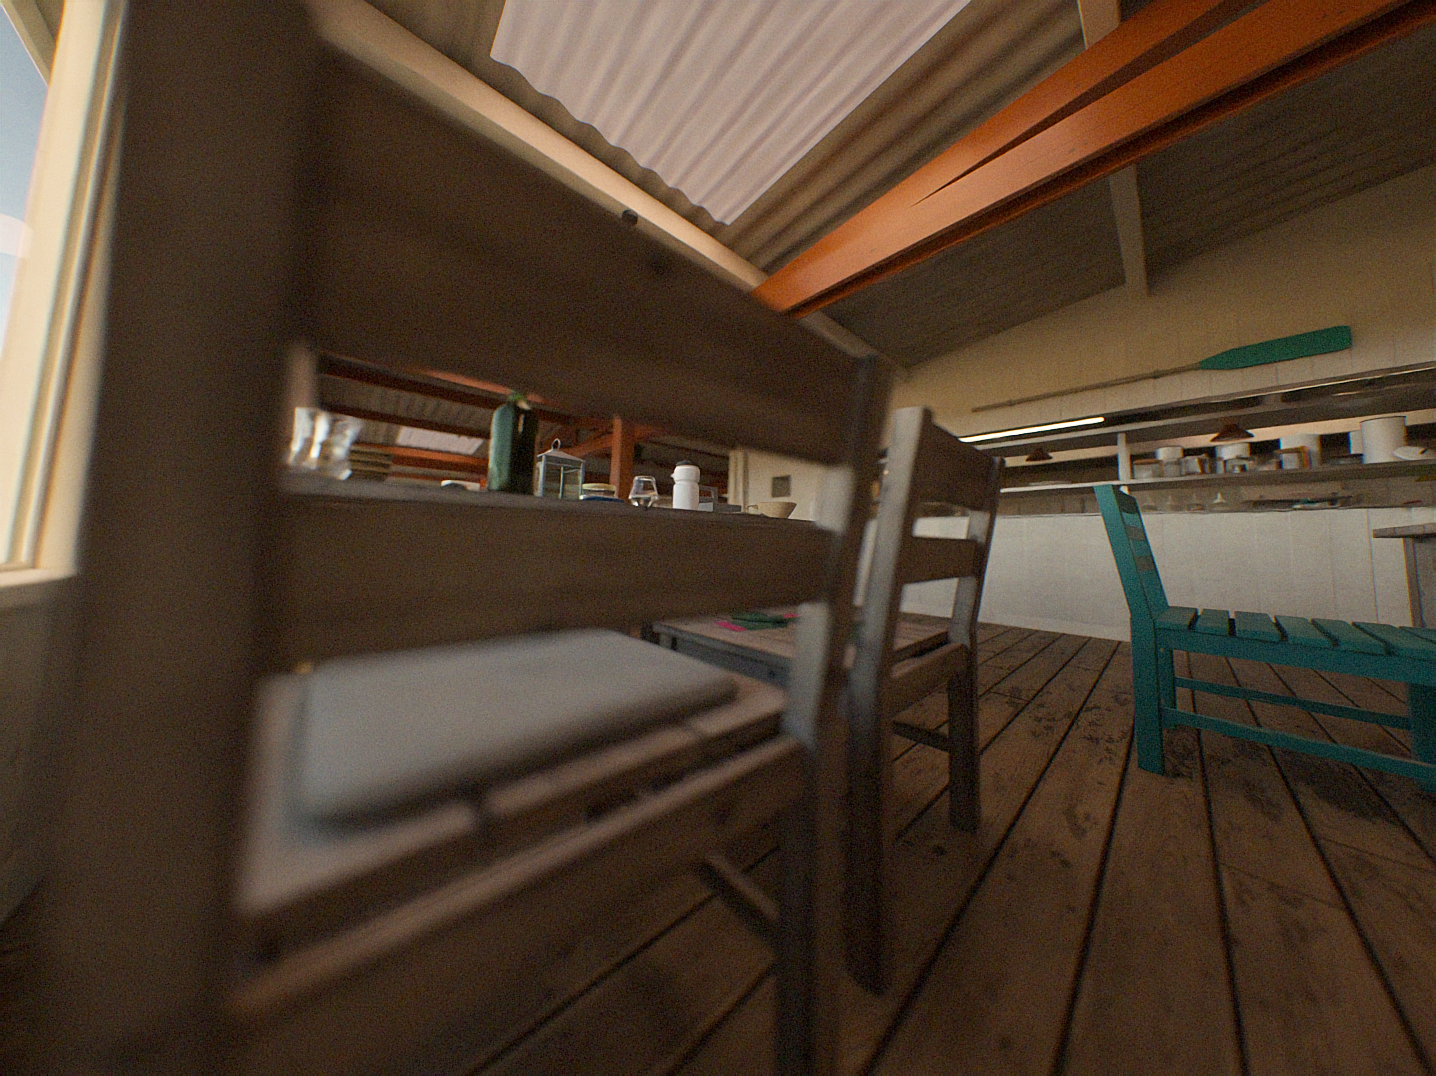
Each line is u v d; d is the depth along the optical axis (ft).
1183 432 7.662
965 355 9.835
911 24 3.934
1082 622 7.914
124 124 0.347
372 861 0.646
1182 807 2.642
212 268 0.387
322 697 1.114
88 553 0.363
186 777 0.417
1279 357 6.391
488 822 0.762
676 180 5.377
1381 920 1.851
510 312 0.594
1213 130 5.111
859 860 1.580
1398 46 4.308
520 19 3.791
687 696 1.208
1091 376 8.114
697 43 4.047
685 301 0.780
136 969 0.412
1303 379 6.295
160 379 0.376
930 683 2.043
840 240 5.683
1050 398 8.563
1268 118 4.946
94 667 0.373
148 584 0.386
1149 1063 1.317
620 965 1.600
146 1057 0.416
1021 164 4.070
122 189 0.351
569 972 1.558
